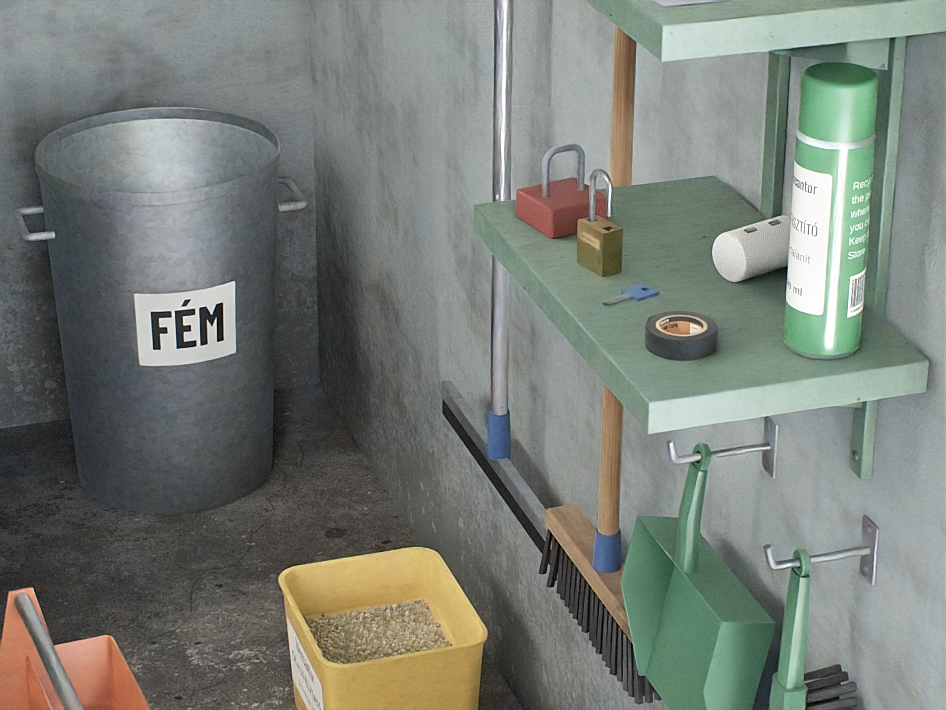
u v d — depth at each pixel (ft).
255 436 12.965
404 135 11.854
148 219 12.076
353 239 13.083
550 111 9.762
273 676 11.471
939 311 6.841
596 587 9.183
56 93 13.081
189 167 13.228
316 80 13.400
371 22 12.156
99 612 12.007
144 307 12.304
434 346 11.842
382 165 12.317
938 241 6.792
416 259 11.944
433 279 11.703
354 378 13.474
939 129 6.701
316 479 13.227
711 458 8.025
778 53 6.730
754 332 7.010
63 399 13.824
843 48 6.788
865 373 6.790
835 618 7.787
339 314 13.609
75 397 12.834
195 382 12.546
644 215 7.811
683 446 8.857
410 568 11.256
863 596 7.565
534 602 10.840
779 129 7.637
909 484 7.161
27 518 12.868
